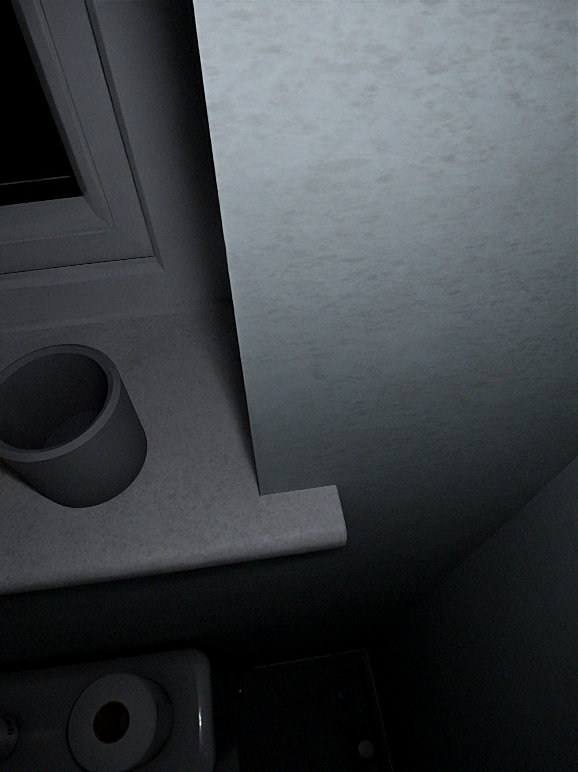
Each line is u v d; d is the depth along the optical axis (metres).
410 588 0.631
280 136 0.115
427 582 0.615
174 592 0.458
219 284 0.380
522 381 0.229
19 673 0.659
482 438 0.276
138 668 0.664
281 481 0.281
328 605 0.638
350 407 0.224
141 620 0.544
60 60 0.250
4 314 0.369
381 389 0.215
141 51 0.240
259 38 0.097
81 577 0.269
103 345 0.369
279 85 0.105
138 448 0.291
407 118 0.116
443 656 0.650
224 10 0.092
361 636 1.010
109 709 0.577
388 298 0.168
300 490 0.295
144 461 0.305
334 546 0.288
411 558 0.490
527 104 0.116
